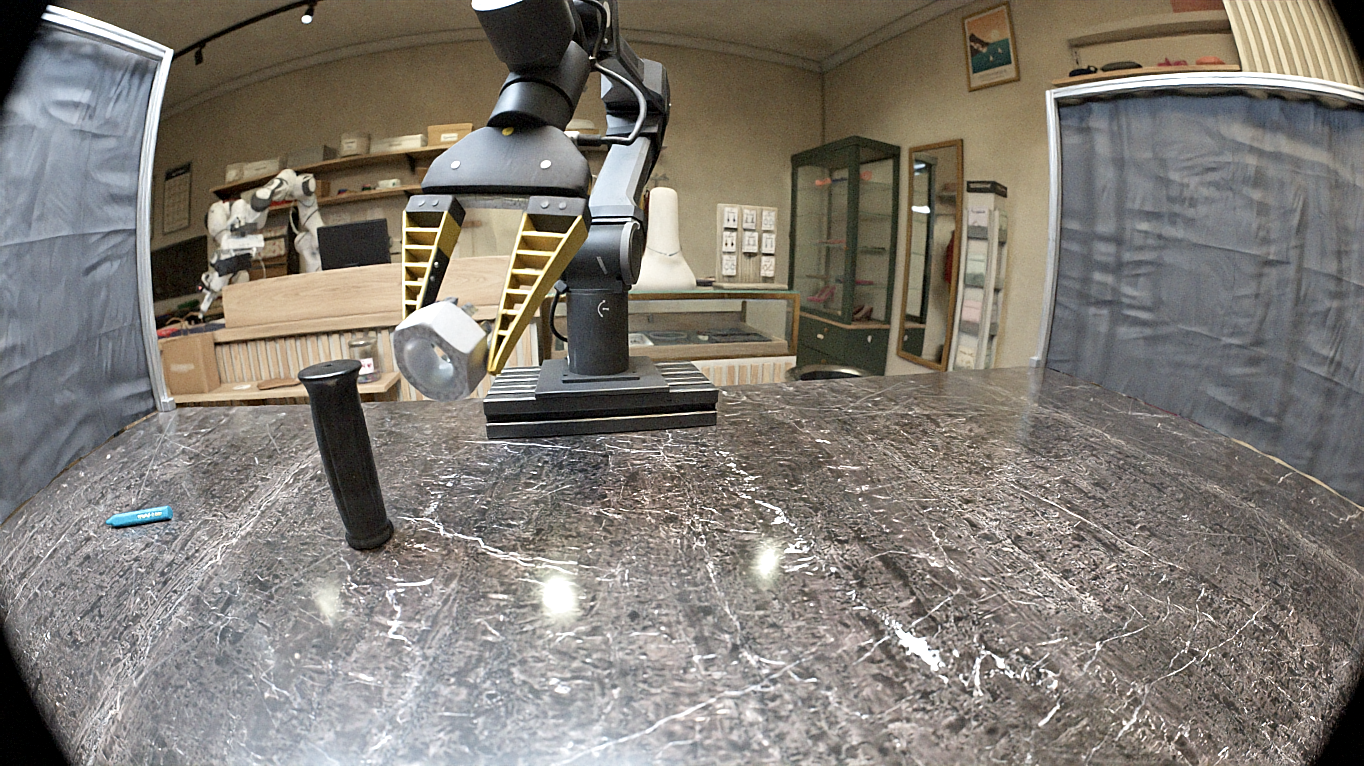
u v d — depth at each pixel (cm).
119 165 20.9
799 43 309.5
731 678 16.8
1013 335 209.6
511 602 20.5
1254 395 30.1
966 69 204.0
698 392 44.1
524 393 42.2
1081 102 55.4
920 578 22.5
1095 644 14.3
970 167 222.8
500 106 24.0
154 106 23.4
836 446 40.9
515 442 39.9
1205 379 39.9
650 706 15.2
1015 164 190.8
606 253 41.0
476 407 48.3
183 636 10.1
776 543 26.7
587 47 28.0
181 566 14.5
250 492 24.9
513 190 24.2
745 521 29.1
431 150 266.1
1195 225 38.6
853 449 40.2
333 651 14.4
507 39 21.6
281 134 234.5
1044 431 42.8
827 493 32.6
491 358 21.9
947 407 51.5
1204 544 17.8
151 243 199.3
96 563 9.0
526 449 38.6
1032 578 20.7
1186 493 25.0
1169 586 15.8
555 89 25.4
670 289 153.4
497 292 134.8
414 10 211.2
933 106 240.2
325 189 253.2
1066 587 19.1
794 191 354.9
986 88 195.7
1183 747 5.8
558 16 21.8
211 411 38.9
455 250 311.2
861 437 42.9
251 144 225.0
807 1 238.9
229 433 34.0
